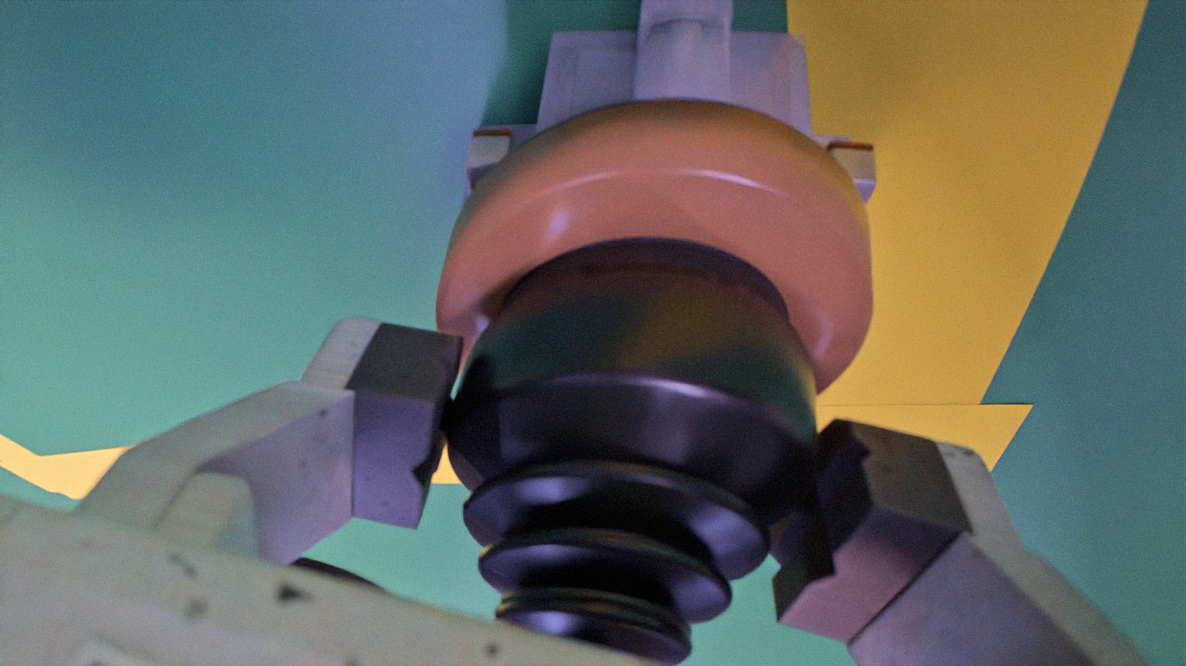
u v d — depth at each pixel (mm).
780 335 54
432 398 62
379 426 65
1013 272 75
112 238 133
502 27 71
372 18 75
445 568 297
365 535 283
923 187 70
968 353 91
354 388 63
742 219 53
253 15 78
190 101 95
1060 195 62
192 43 84
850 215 52
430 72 80
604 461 59
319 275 129
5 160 116
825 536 60
